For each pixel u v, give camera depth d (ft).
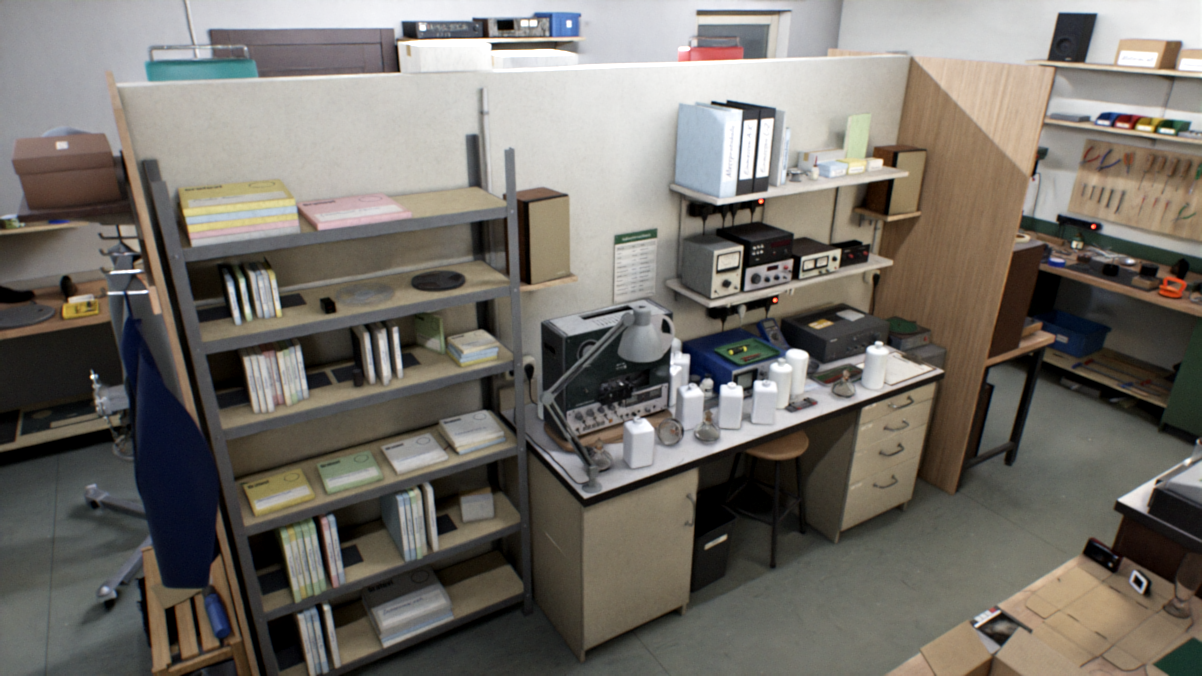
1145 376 16.132
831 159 11.217
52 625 10.121
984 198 11.403
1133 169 16.348
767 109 9.478
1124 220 16.707
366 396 7.994
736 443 9.531
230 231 6.768
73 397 14.814
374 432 9.352
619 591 9.452
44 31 12.881
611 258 10.296
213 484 6.790
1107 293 17.392
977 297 11.841
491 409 10.101
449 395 9.727
